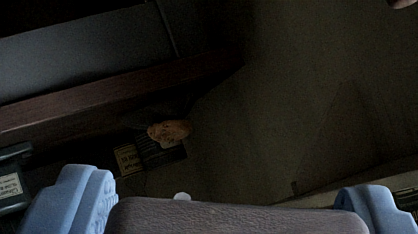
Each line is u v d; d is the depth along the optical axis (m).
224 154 1.769
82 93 1.180
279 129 1.466
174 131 1.377
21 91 1.193
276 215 0.082
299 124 1.384
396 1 0.439
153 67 1.233
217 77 1.326
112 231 0.077
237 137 1.669
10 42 1.204
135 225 0.078
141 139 1.559
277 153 1.504
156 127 1.384
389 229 0.132
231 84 1.620
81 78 1.236
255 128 1.568
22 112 1.137
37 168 1.772
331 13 1.179
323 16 1.203
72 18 1.913
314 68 1.278
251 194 1.685
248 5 1.441
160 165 1.542
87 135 1.509
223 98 1.682
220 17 1.576
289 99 1.394
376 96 1.126
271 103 1.468
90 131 1.464
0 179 1.268
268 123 1.505
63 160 1.800
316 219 0.081
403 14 1.007
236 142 1.682
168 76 1.239
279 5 1.328
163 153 1.543
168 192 1.901
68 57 1.235
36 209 0.131
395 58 1.054
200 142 1.896
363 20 1.102
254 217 0.081
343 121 1.145
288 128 1.430
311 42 1.262
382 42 1.073
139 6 1.303
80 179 0.143
